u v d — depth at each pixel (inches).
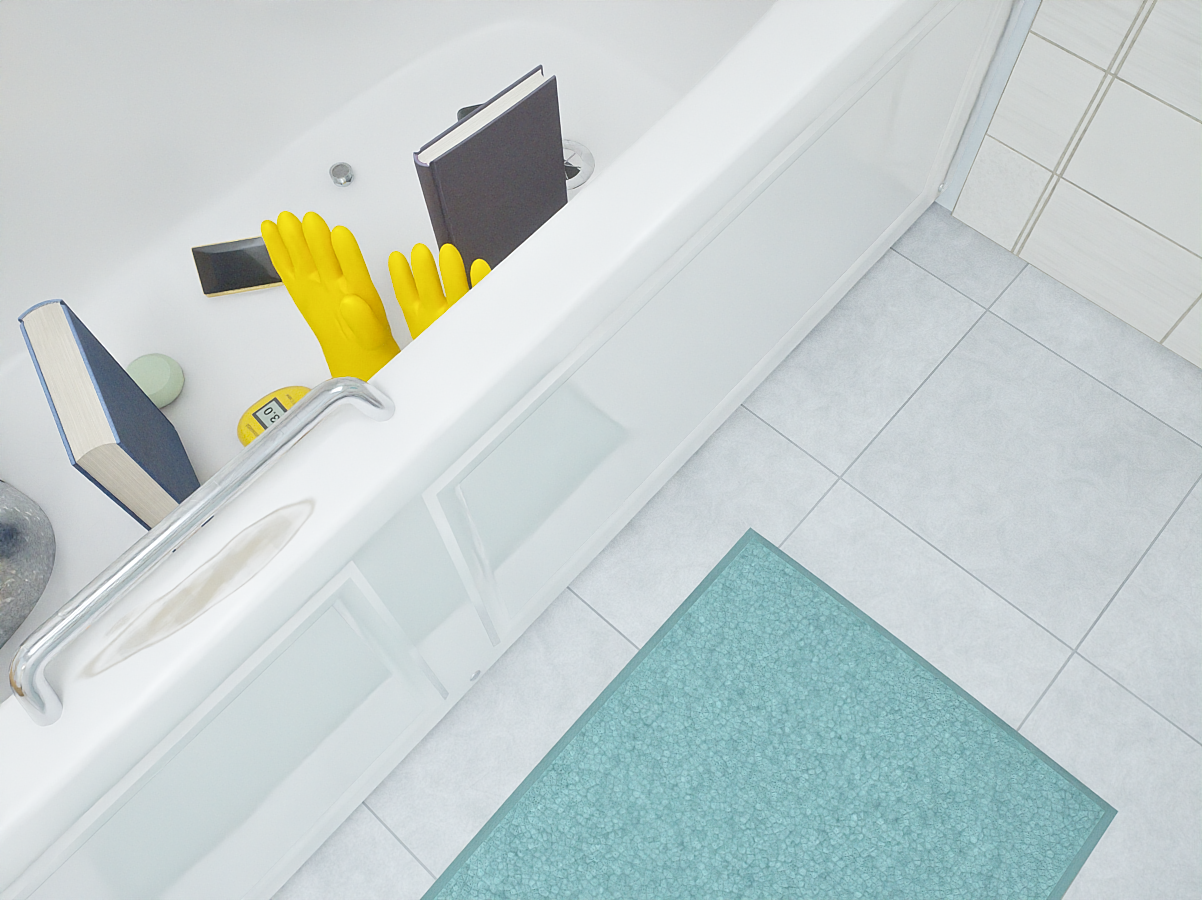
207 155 45.61
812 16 29.38
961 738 41.08
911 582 44.40
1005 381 48.57
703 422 42.62
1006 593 44.05
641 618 44.09
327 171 48.13
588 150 48.11
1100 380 48.43
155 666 21.67
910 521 45.63
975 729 41.22
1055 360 48.98
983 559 44.75
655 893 38.96
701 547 45.42
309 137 48.66
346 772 35.30
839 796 40.25
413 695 35.67
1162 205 43.65
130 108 41.47
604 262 25.85
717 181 27.30
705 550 45.35
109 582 20.79
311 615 25.55
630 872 39.31
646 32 48.54
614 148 48.17
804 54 28.74
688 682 42.40
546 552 37.34
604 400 32.34
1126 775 40.66
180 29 41.05
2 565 37.62
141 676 21.59
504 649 41.04
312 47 46.29
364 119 49.40
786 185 33.02
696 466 47.15
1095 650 42.86
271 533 22.89
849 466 46.90
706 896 38.85
